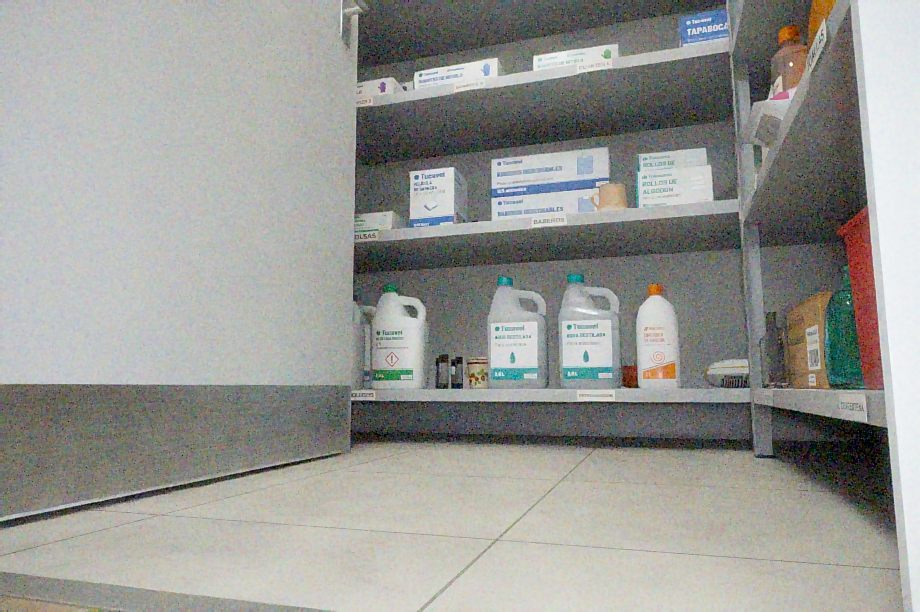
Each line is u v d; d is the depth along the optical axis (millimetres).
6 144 666
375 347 1661
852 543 576
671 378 1432
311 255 1245
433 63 2147
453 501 795
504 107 1715
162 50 886
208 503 786
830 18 628
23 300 677
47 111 713
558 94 1639
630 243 1686
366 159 2103
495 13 1887
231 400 995
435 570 496
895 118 322
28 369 679
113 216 794
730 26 1380
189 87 935
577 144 1956
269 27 1139
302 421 1187
